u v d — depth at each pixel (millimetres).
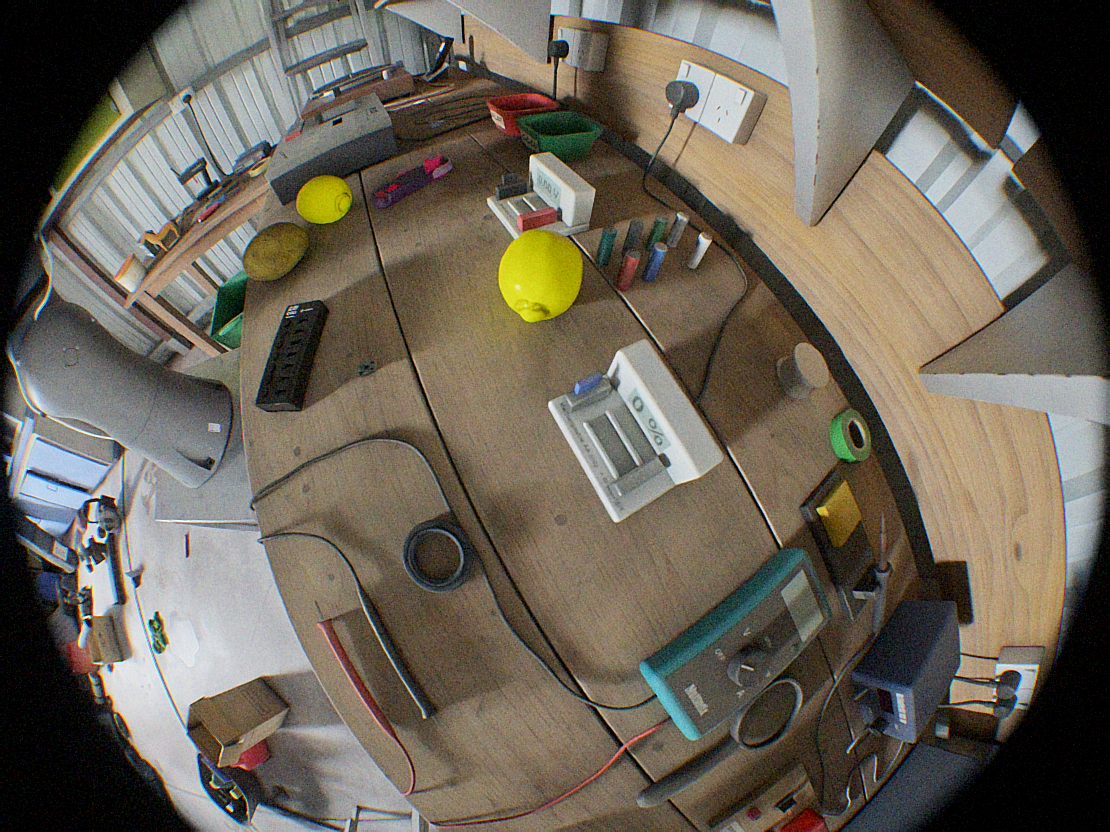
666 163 391
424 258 320
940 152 92
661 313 313
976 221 95
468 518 232
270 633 757
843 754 136
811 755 146
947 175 106
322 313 272
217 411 389
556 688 189
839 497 232
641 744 170
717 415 278
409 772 141
